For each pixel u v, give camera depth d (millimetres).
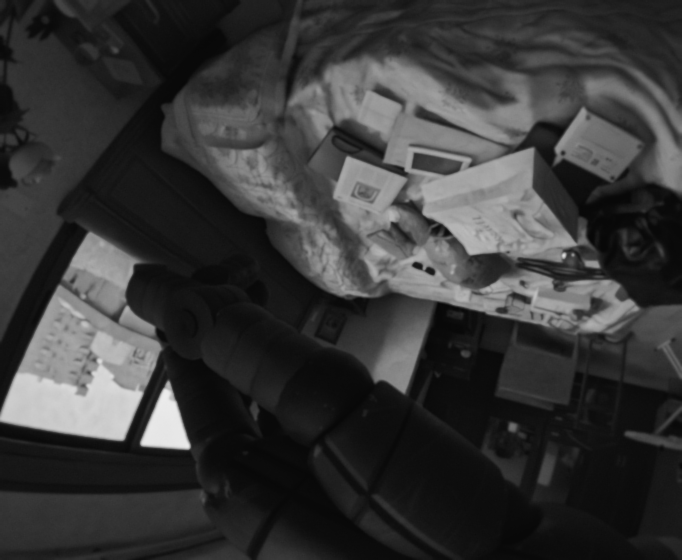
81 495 1261
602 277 1151
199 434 57
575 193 827
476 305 1928
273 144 1061
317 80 848
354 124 990
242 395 106
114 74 987
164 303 64
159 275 69
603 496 3018
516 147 776
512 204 791
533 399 3183
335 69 808
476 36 678
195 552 1901
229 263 104
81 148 1102
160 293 64
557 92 593
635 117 555
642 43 487
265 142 980
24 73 827
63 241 1112
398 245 1573
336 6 982
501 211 858
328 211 1531
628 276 788
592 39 534
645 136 575
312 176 1320
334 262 1783
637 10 514
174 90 1201
